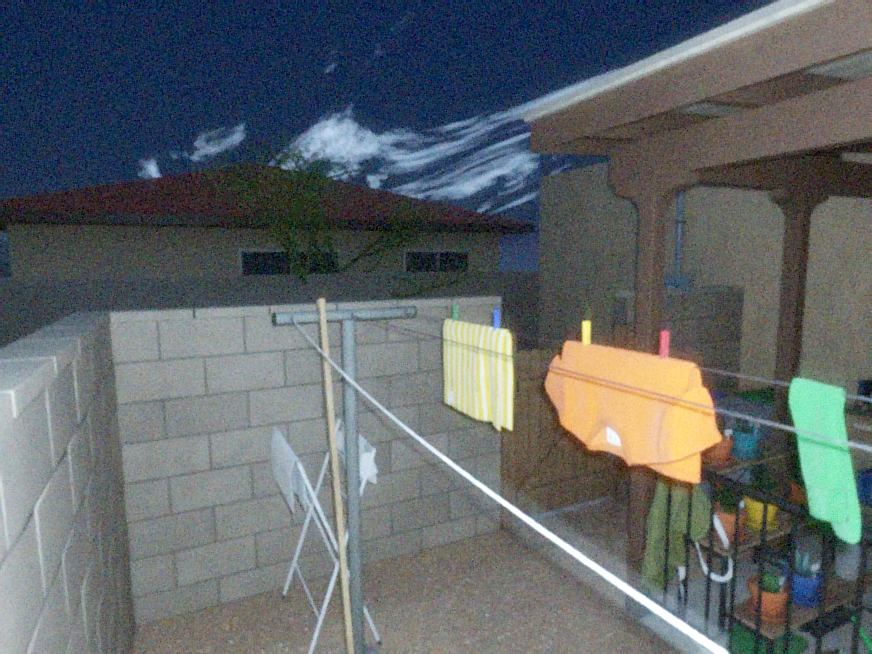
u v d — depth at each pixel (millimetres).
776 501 2141
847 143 1862
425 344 3358
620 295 4162
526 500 3778
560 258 6823
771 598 2349
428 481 3467
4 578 849
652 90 2061
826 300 4098
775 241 4412
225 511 2922
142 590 2778
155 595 2808
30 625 968
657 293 2621
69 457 1425
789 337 3173
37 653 1001
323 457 3138
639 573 2777
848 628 2711
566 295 6765
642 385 1173
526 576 3193
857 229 3885
